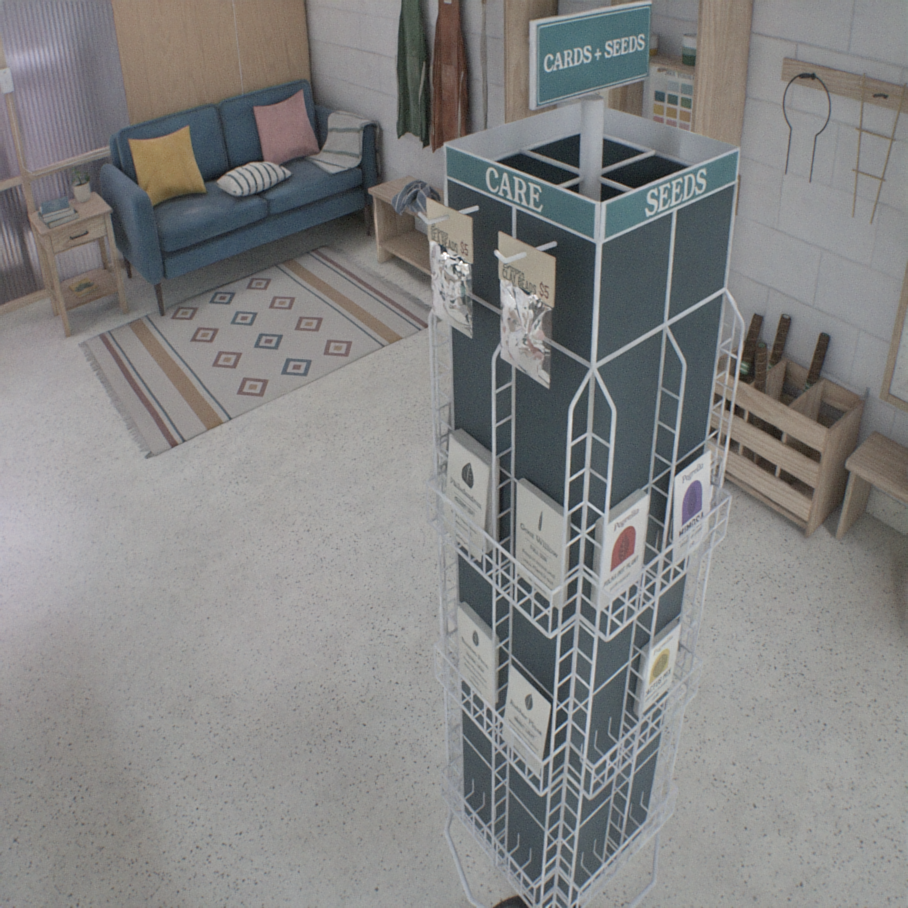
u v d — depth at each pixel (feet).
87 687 8.216
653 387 3.071
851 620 8.300
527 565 3.392
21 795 7.154
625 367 2.903
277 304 15.182
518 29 11.324
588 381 2.814
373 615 8.913
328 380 12.930
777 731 7.318
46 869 6.557
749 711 7.536
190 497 10.740
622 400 2.959
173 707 7.998
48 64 18.858
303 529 10.120
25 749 7.578
